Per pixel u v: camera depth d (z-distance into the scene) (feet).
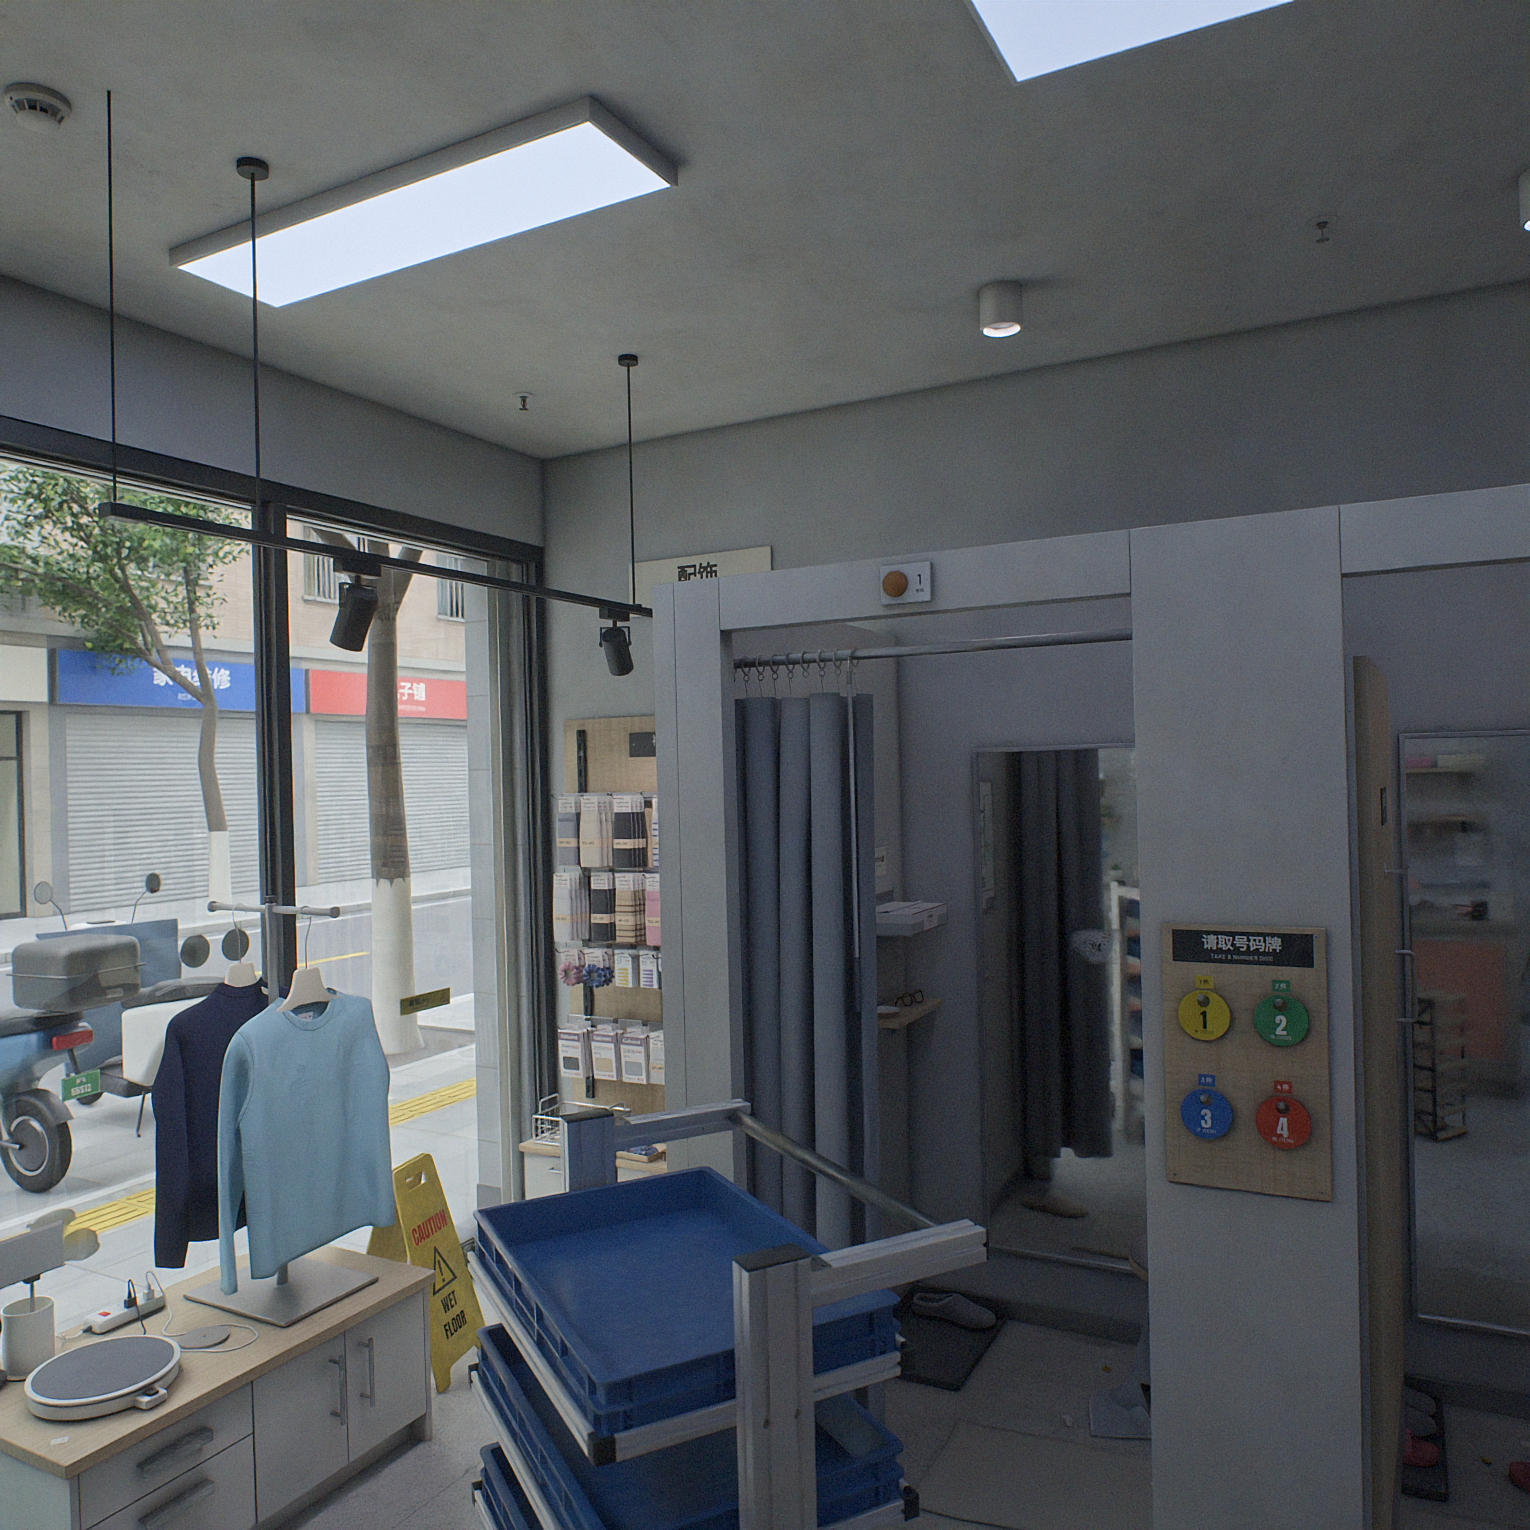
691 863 8.782
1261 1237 6.943
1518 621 10.086
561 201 8.024
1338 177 8.191
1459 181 8.276
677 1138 6.501
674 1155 8.875
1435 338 10.358
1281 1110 6.851
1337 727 6.733
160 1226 9.284
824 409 13.165
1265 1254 6.933
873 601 8.077
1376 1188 6.851
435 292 9.773
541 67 6.702
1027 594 7.574
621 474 14.462
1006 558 7.637
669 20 6.312
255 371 7.643
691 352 11.335
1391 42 6.638
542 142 7.267
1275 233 9.053
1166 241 9.156
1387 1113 7.677
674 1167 8.876
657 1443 4.259
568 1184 6.214
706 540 13.899
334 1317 9.411
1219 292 10.178
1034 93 7.088
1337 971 6.743
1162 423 11.460
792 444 13.356
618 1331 5.036
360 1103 10.126
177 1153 9.395
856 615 8.137
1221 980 7.002
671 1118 6.487
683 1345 4.898
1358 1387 6.703
